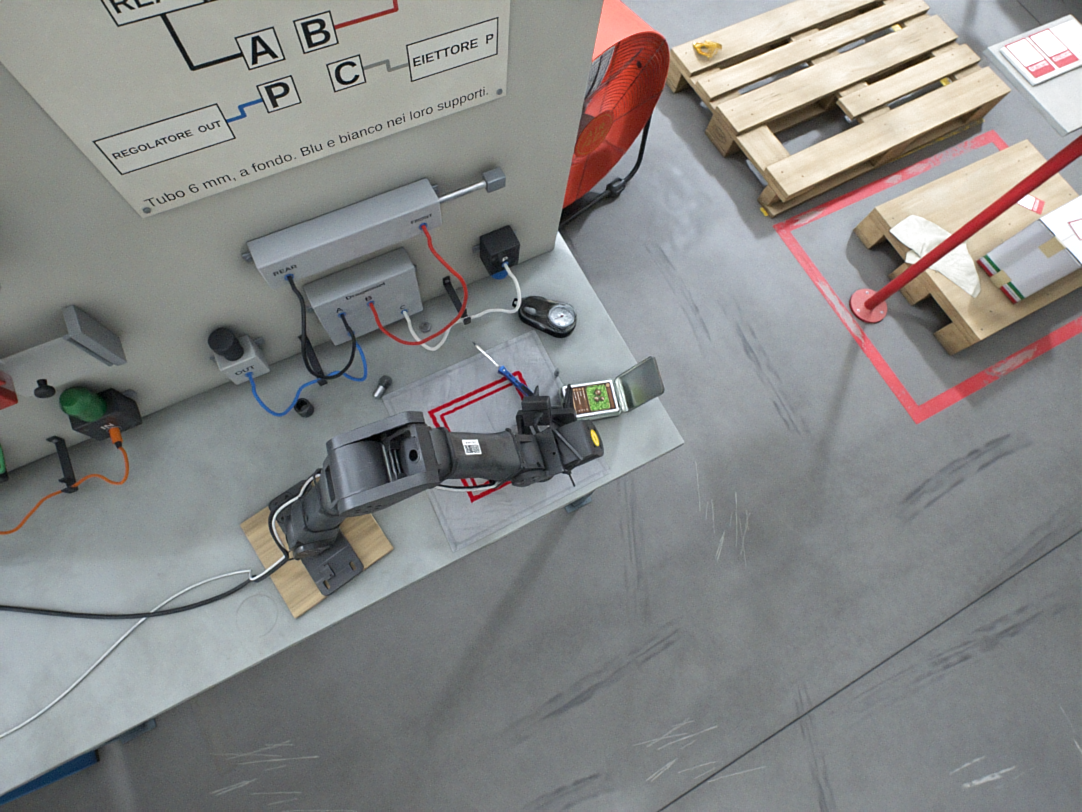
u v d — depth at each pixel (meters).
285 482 1.020
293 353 1.088
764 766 1.681
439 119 0.748
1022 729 1.761
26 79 0.490
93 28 0.480
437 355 1.118
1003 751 1.737
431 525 1.013
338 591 0.968
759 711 1.728
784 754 1.695
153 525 0.982
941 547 1.928
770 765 1.683
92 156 0.575
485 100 0.753
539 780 1.631
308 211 0.783
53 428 0.943
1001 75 2.673
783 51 2.427
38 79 0.494
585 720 1.688
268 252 0.774
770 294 2.203
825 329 2.170
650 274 2.196
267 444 1.039
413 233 0.858
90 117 0.541
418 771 1.618
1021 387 2.146
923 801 1.679
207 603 0.943
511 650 1.736
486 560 1.815
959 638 1.836
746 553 1.878
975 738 1.744
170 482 1.006
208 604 0.948
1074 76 1.396
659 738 1.686
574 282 1.191
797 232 2.306
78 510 0.981
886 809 1.666
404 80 0.668
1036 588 1.905
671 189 2.332
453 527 1.013
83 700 0.892
